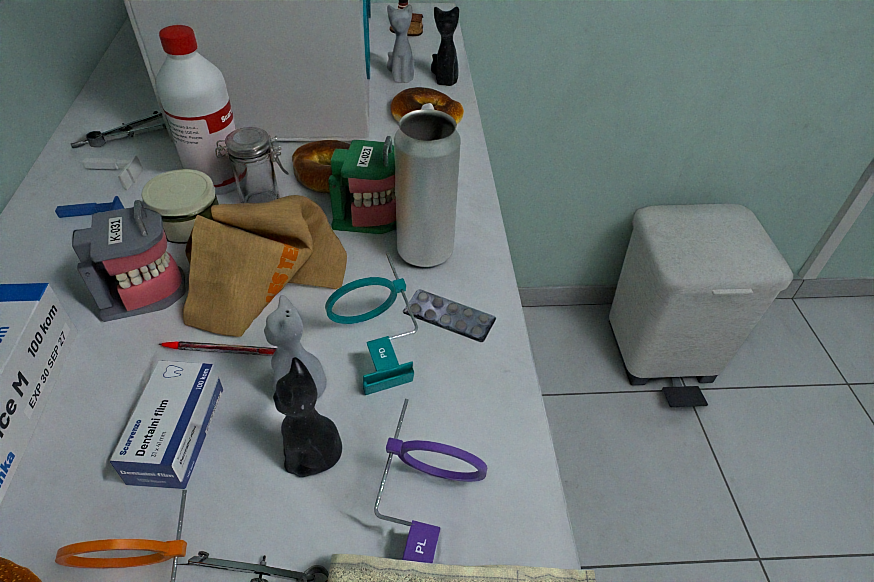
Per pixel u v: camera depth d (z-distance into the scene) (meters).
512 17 1.265
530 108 1.416
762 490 1.505
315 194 0.794
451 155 0.602
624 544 1.403
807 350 1.811
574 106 1.421
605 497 1.478
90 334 0.626
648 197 1.630
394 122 0.919
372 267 0.705
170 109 0.703
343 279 0.687
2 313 0.551
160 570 0.472
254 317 0.636
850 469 1.552
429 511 0.509
